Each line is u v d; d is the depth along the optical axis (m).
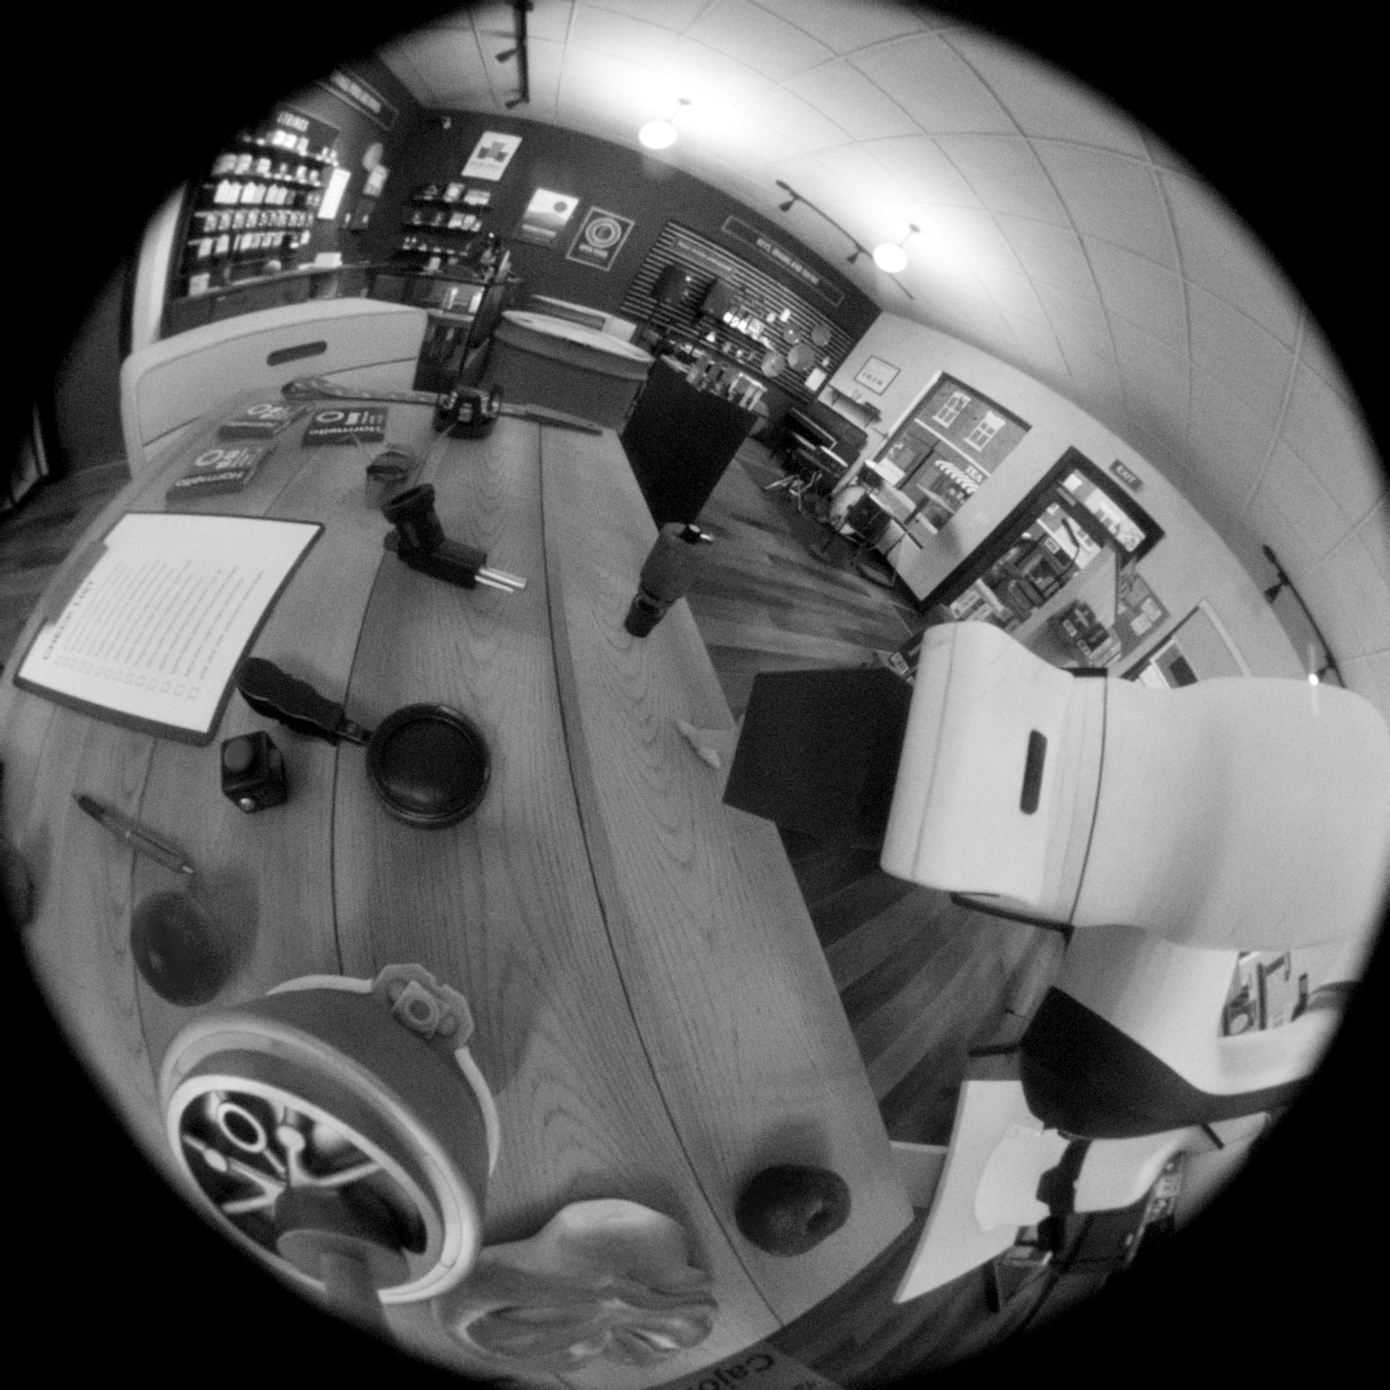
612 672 0.316
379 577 0.251
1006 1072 1.005
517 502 0.388
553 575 0.348
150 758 0.087
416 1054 0.069
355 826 0.161
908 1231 0.401
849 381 4.413
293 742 0.160
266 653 0.170
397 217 1.314
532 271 2.554
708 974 0.209
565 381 1.040
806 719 0.153
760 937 0.239
